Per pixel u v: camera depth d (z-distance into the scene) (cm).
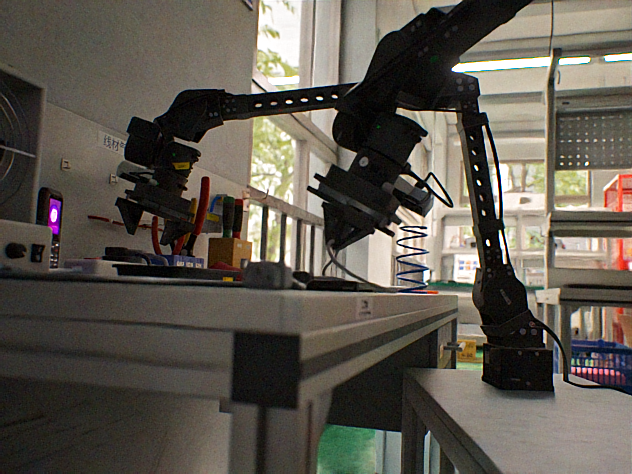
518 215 549.3
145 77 123.0
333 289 68.4
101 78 109.3
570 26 541.5
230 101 99.7
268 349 31.5
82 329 35.5
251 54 176.0
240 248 139.9
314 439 33.7
